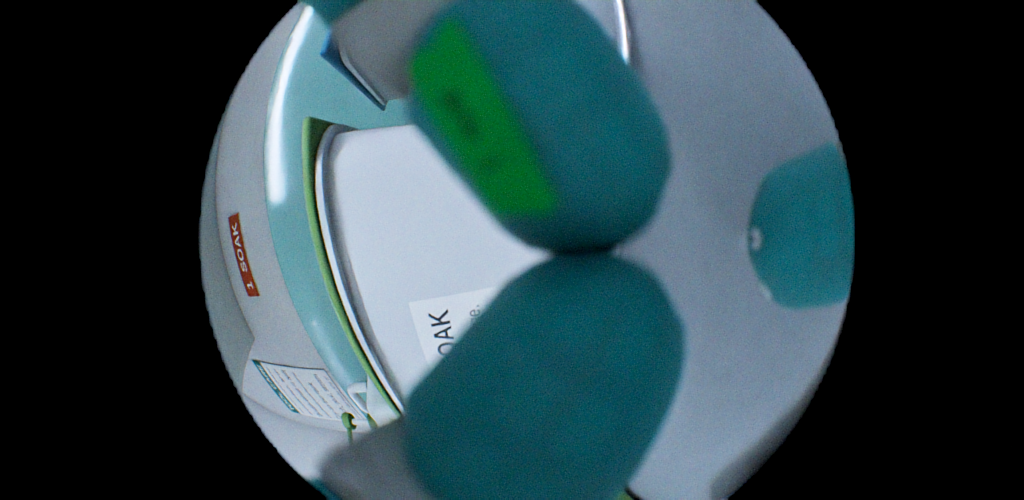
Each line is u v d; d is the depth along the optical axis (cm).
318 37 14.9
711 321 5.3
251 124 13.5
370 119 25.7
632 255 8.5
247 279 19.9
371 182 7.9
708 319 5.4
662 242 7.1
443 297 10.8
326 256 7.4
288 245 24.5
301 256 26.2
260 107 13.7
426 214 9.4
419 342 11.0
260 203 19.9
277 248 23.4
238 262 17.9
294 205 23.6
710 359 5.2
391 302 9.8
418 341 11.0
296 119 19.5
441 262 10.3
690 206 5.9
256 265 21.3
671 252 6.8
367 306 9.2
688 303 6.2
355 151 7.5
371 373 9.5
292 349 28.0
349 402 37.2
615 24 6.4
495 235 11.1
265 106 14.5
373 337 9.8
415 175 8.7
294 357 28.5
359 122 25.1
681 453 5.1
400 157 8.3
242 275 18.9
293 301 26.7
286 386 27.2
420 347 11.1
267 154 18.2
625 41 5.8
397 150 8.2
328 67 19.0
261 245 21.5
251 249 20.1
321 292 29.3
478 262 11.1
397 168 8.3
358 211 8.0
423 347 11.1
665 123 6.1
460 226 10.2
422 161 8.7
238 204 16.3
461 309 11.4
